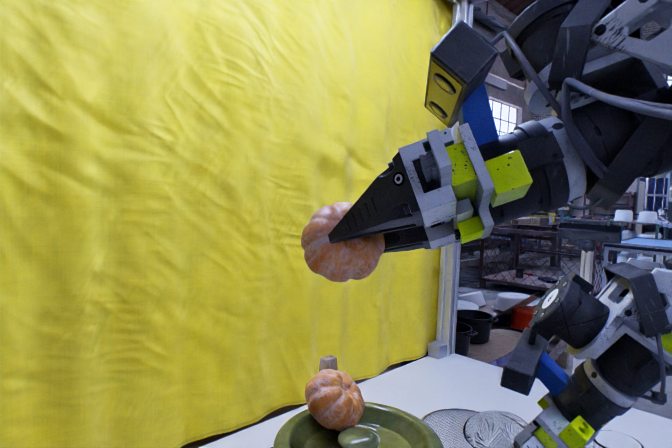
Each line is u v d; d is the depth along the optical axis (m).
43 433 0.637
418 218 0.274
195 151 0.769
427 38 1.182
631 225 9.880
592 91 0.241
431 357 1.265
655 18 0.270
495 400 1.012
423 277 1.244
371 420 0.458
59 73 0.613
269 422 0.884
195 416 0.807
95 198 0.660
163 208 0.731
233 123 0.802
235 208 0.817
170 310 0.752
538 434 0.484
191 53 0.750
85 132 0.640
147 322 0.721
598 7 0.281
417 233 0.352
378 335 1.120
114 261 0.690
